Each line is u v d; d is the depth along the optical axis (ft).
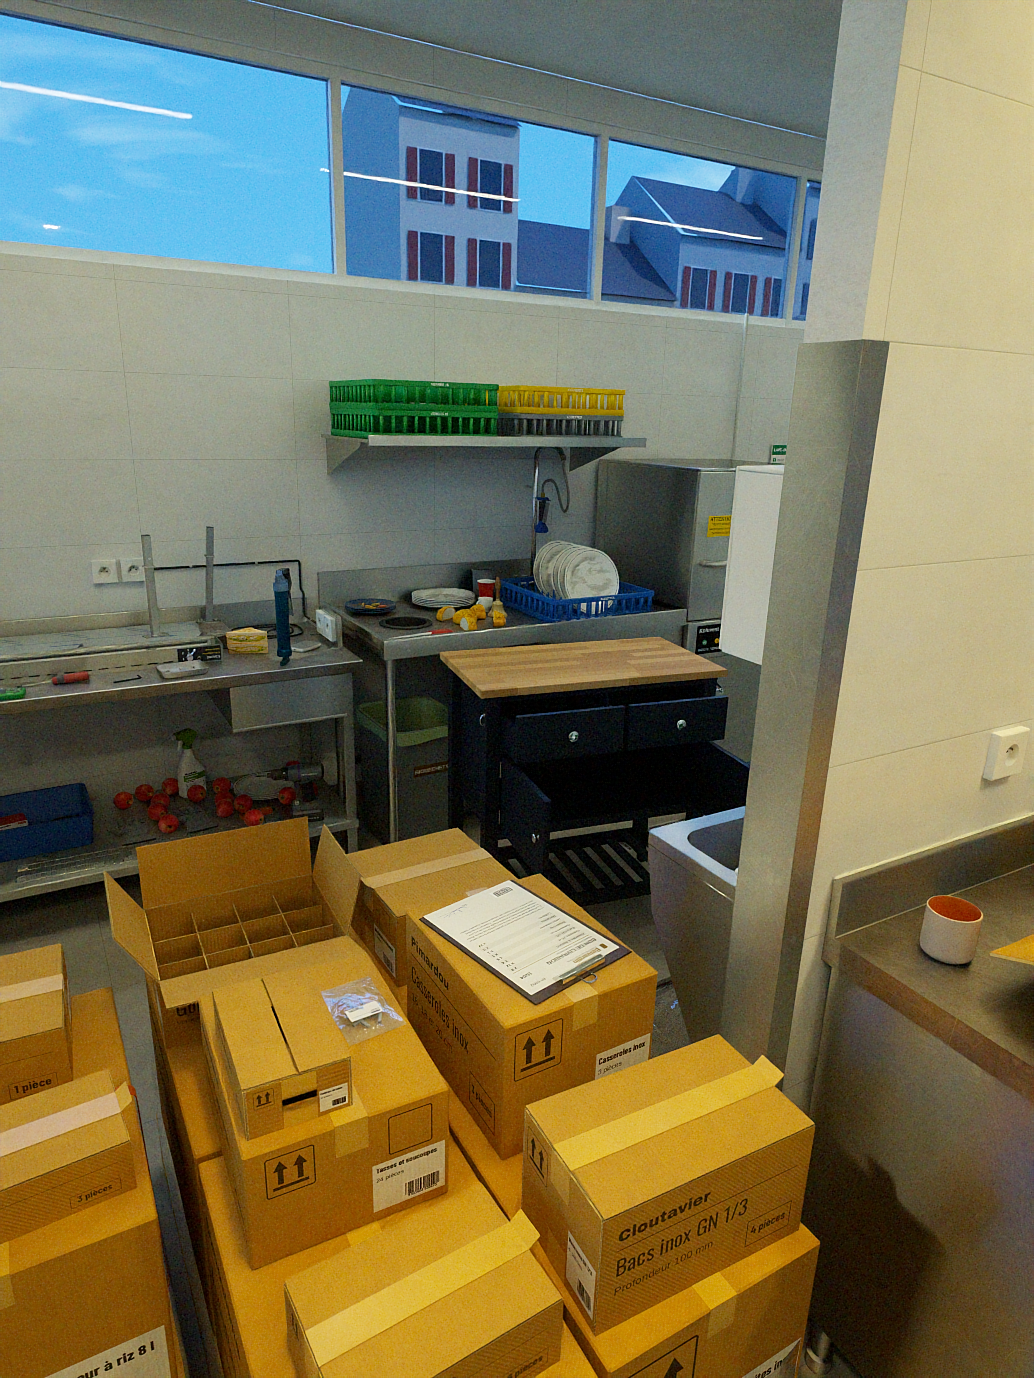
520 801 8.459
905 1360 4.629
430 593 12.611
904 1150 4.456
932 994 4.245
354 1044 4.552
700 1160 3.898
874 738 4.478
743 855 4.714
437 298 11.767
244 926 6.082
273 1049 4.102
